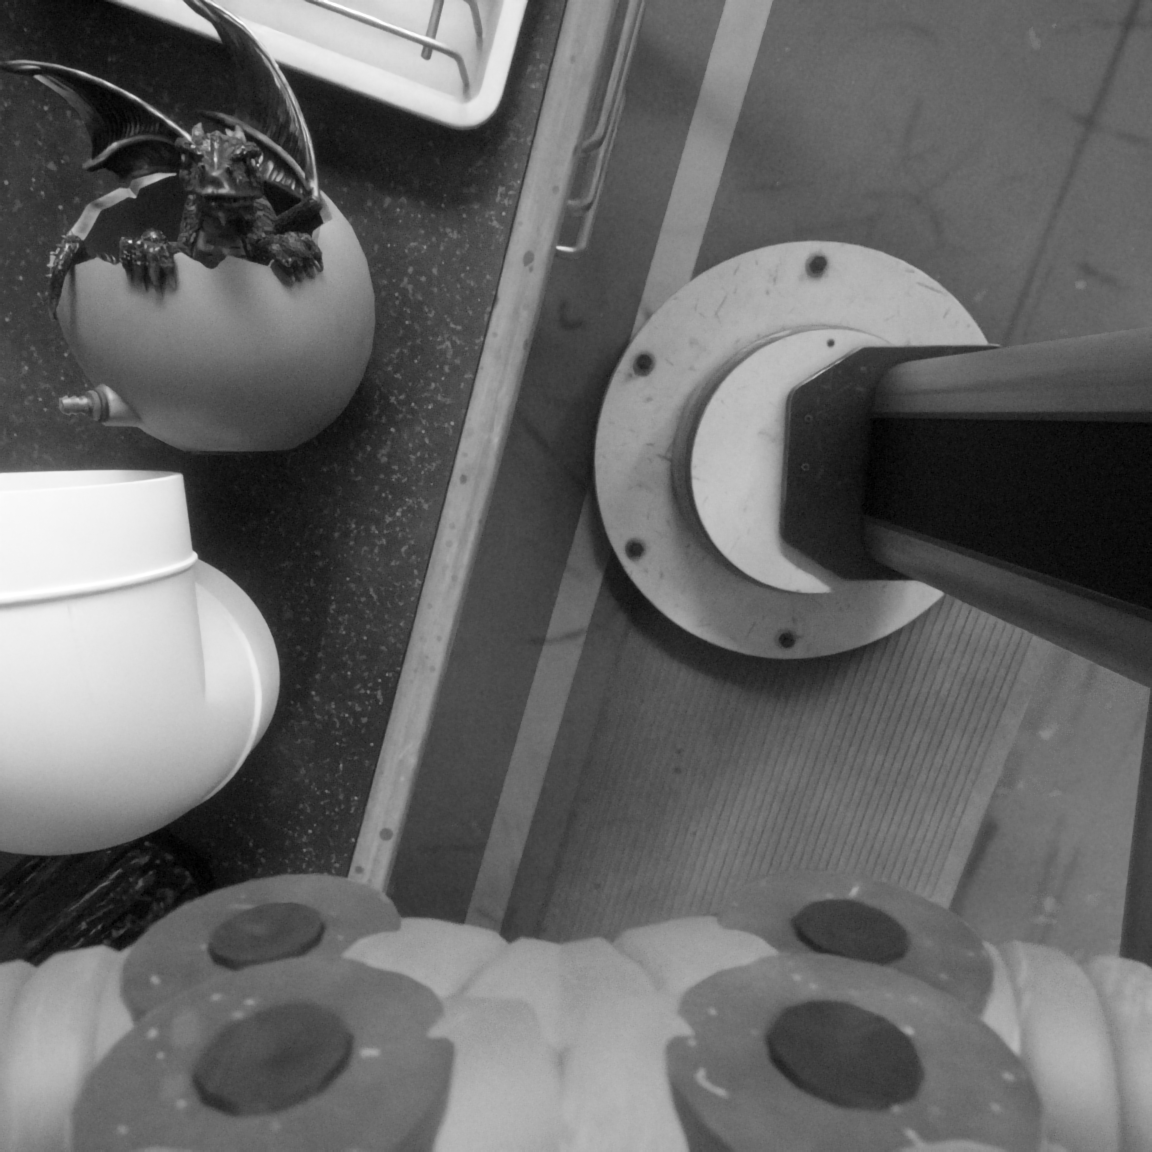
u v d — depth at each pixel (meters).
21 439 0.348
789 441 0.965
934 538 0.799
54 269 0.253
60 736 0.252
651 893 1.236
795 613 1.115
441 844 1.223
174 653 0.275
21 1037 0.051
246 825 0.380
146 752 0.275
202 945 0.057
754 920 0.059
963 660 1.177
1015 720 1.194
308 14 0.319
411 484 0.353
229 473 0.351
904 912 0.061
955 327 1.052
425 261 0.337
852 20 1.036
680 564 1.101
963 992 0.053
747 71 1.043
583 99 0.328
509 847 1.224
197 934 0.058
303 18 0.319
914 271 1.039
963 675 1.182
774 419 0.976
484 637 1.168
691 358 1.054
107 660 0.254
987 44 1.043
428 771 1.202
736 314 1.045
